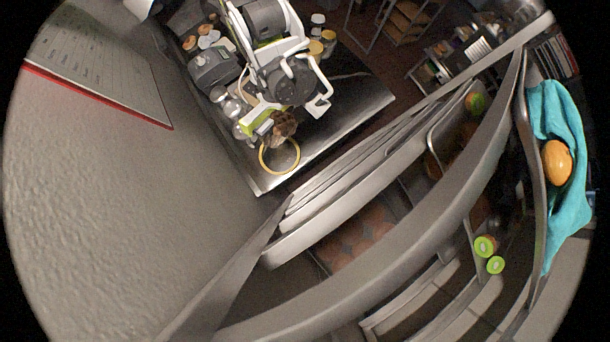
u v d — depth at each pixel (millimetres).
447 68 952
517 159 186
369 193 242
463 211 77
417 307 381
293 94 205
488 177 77
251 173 539
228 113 519
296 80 184
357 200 242
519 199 219
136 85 150
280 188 1128
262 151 594
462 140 243
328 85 200
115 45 109
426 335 227
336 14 1580
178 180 200
